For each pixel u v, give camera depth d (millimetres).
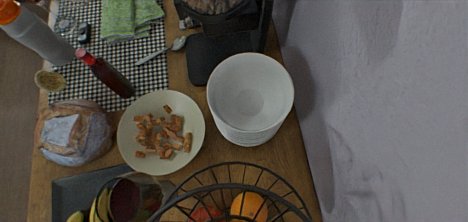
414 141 209
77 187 509
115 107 569
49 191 511
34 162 530
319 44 377
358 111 294
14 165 1432
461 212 172
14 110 1543
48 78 562
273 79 422
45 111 498
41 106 572
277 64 392
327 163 422
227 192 508
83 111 502
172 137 520
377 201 282
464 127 161
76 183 510
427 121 192
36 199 506
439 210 193
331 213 439
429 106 187
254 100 431
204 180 516
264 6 406
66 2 668
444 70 169
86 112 503
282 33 580
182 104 529
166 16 650
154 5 641
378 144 263
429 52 180
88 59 422
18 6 456
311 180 514
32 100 1564
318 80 404
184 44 610
